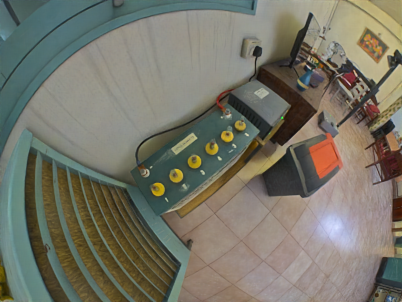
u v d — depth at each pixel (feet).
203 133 1.558
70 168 0.630
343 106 4.507
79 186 0.676
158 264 0.762
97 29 0.326
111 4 0.247
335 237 1.504
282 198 2.524
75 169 0.685
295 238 1.944
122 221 0.966
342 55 3.037
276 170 2.126
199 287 1.549
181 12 0.585
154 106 1.309
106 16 0.302
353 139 3.215
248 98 1.706
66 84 0.431
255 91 1.790
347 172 2.503
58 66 0.288
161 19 0.566
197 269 1.838
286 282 1.252
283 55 2.324
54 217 0.260
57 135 0.571
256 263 1.799
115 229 0.768
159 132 1.624
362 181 2.095
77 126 0.724
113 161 1.411
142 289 0.369
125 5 0.314
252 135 1.535
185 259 1.246
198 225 2.380
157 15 0.517
